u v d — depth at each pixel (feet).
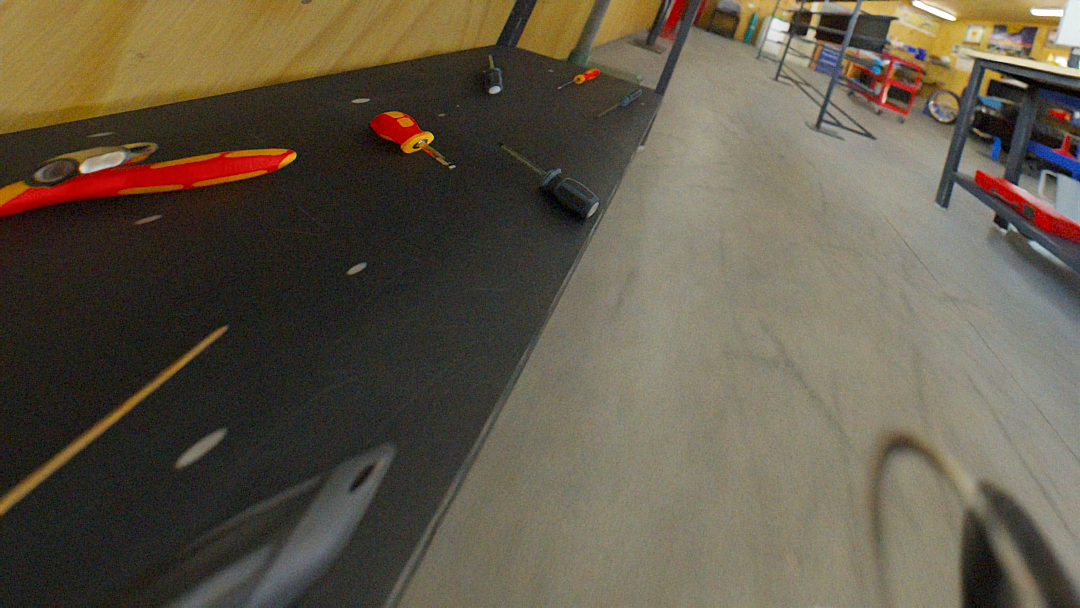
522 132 1.637
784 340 1.702
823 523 1.218
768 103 6.498
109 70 1.253
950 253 3.295
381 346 0.780
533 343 0.861
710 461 1.218
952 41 20.765
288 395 0.706
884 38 6.257
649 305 1.604
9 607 0.561
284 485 0.632
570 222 1.209
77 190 0.935
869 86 19.422
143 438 0.658
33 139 1.087
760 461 1.270
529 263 1.020
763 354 1.597
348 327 0.797
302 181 1.085
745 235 2.331
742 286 1.905
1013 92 15.964
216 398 0.696
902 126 10.235
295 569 0.544
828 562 1.159
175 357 0.733
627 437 1.192
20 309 0.778
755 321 1.733
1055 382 2.298
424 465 0.665
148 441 0.656
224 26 1.394
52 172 0.921
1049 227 3.403
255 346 0.754
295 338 0.771
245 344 0.755
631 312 1.546
